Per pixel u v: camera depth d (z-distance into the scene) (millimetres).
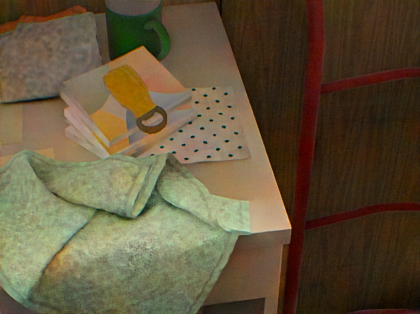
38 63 1356
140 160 1243
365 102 1765
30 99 1364
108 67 1317
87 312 1239
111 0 1392
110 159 1242
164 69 1340
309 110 1478
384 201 1970
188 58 1446
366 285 2159
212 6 1533
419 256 2119
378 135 1832
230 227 1214
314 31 1379
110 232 1215
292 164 1849
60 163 1286
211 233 1217
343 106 1763
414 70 1495
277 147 1809
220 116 1360
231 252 1229
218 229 1220
